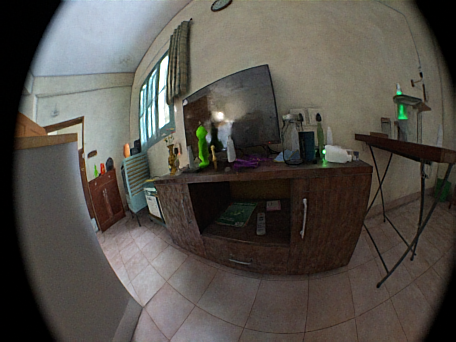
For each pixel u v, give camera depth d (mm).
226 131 757
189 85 962
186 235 728
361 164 275
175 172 711
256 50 667
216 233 652
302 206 401
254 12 505
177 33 687
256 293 511
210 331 302
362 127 468
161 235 1083
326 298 304
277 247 484
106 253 510
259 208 824
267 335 263
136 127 1619
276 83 704
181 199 647
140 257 712
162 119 1246
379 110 291
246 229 647
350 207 310
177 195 655
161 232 1136
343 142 599
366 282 174
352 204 303
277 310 380
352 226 313
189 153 763
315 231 398
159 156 1385
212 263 764
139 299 326
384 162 367
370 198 523
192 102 799
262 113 646
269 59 660
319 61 497
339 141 614
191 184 620
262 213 728
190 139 883
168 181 662
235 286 576
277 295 465
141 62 1253
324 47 416
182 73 842
